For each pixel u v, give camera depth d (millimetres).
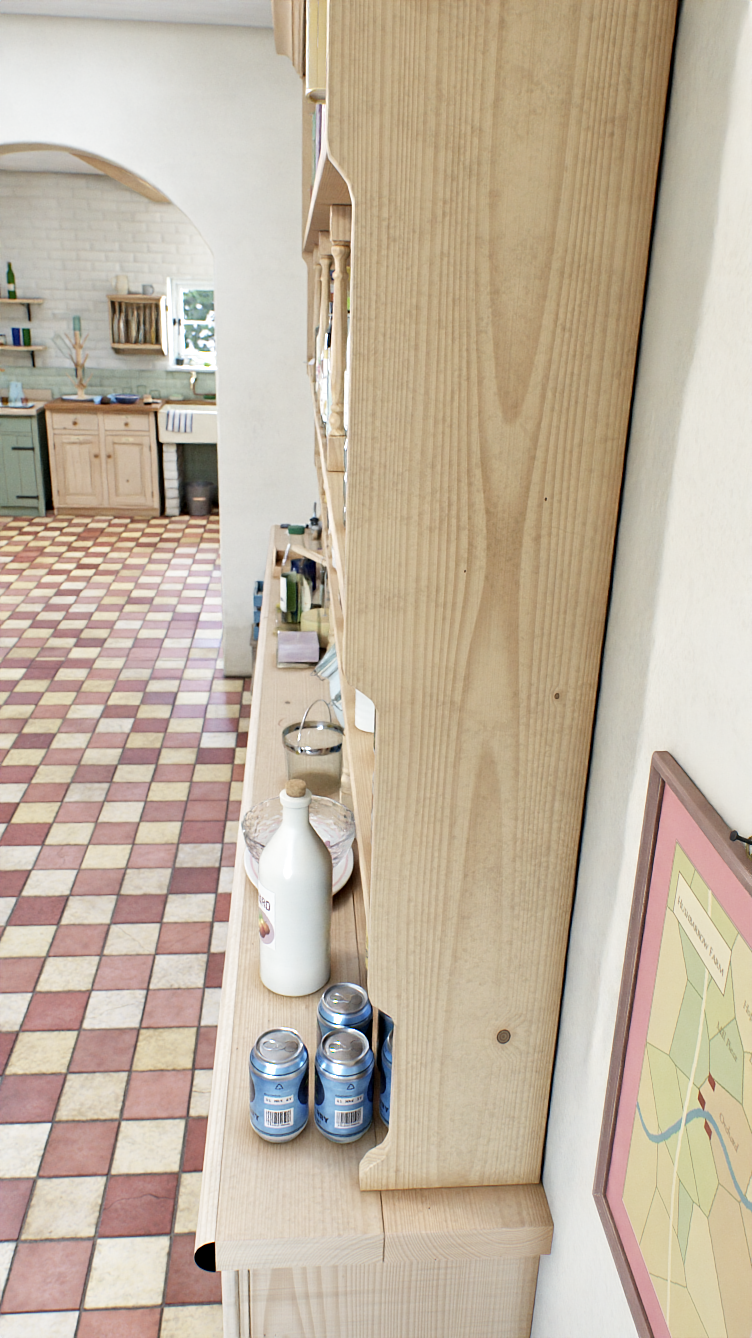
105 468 8082
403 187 709
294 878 1265
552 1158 1026
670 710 705
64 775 3944
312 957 1314
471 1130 1029
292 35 2955
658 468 729
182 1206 2126
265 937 1314
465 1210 1031
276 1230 1003
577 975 937
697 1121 644
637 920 743
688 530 674
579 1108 929
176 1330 1874
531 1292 1093
